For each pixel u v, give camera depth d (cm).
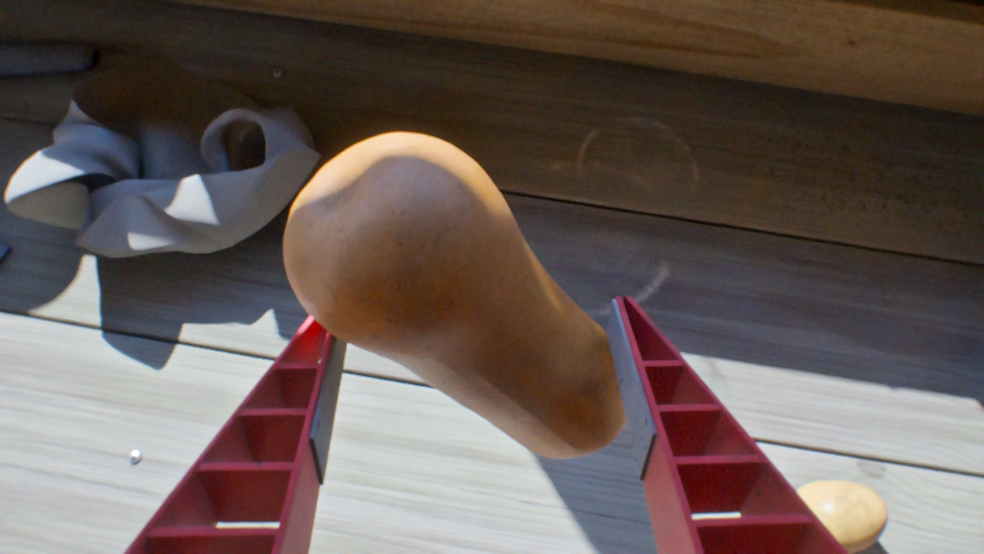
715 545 14.1
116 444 40.4
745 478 15.4
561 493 39.7
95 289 44.5
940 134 50.5
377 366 42.7
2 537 38.2
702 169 48.9
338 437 40.8
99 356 42.6
